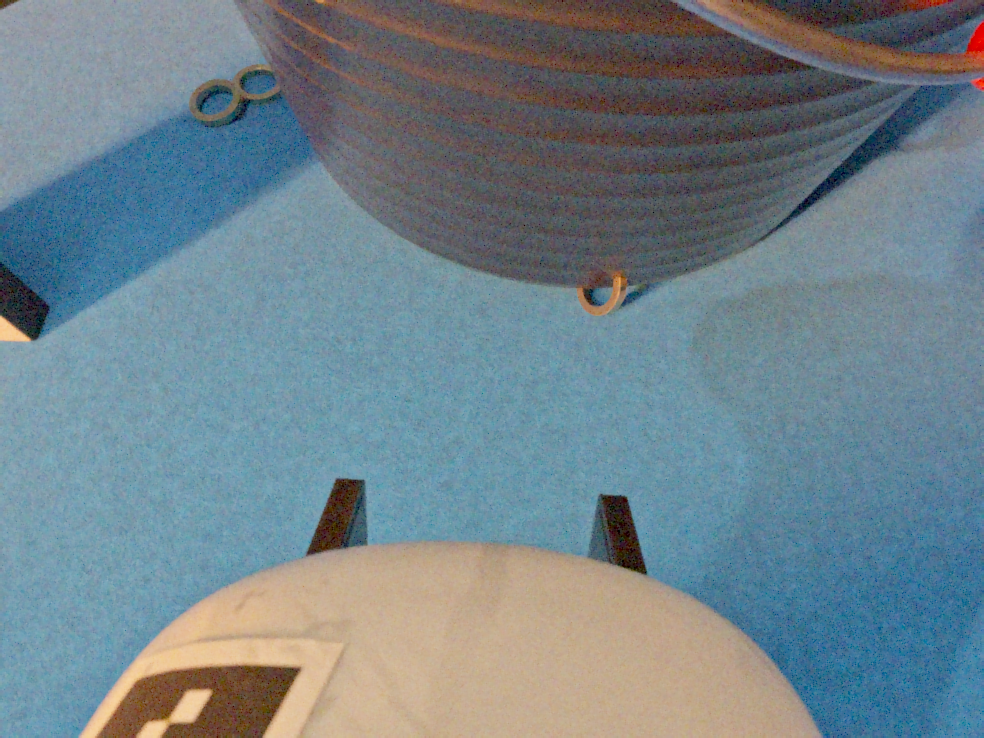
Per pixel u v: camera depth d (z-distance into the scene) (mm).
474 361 252
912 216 297
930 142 319
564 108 156
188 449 230
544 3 129
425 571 57
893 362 261
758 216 229
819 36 113
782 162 191
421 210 226
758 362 258
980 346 266
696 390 251
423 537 220
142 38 326
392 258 272
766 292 273
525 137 169
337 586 56
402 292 265
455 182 199
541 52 141
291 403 240
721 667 54
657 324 264
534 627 51
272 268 267
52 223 272
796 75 150
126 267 264
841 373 257
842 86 161
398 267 270
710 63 142
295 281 265
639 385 251
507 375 250
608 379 251
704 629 58
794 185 214
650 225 210
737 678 54
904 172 309
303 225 278
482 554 60
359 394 243
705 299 270
